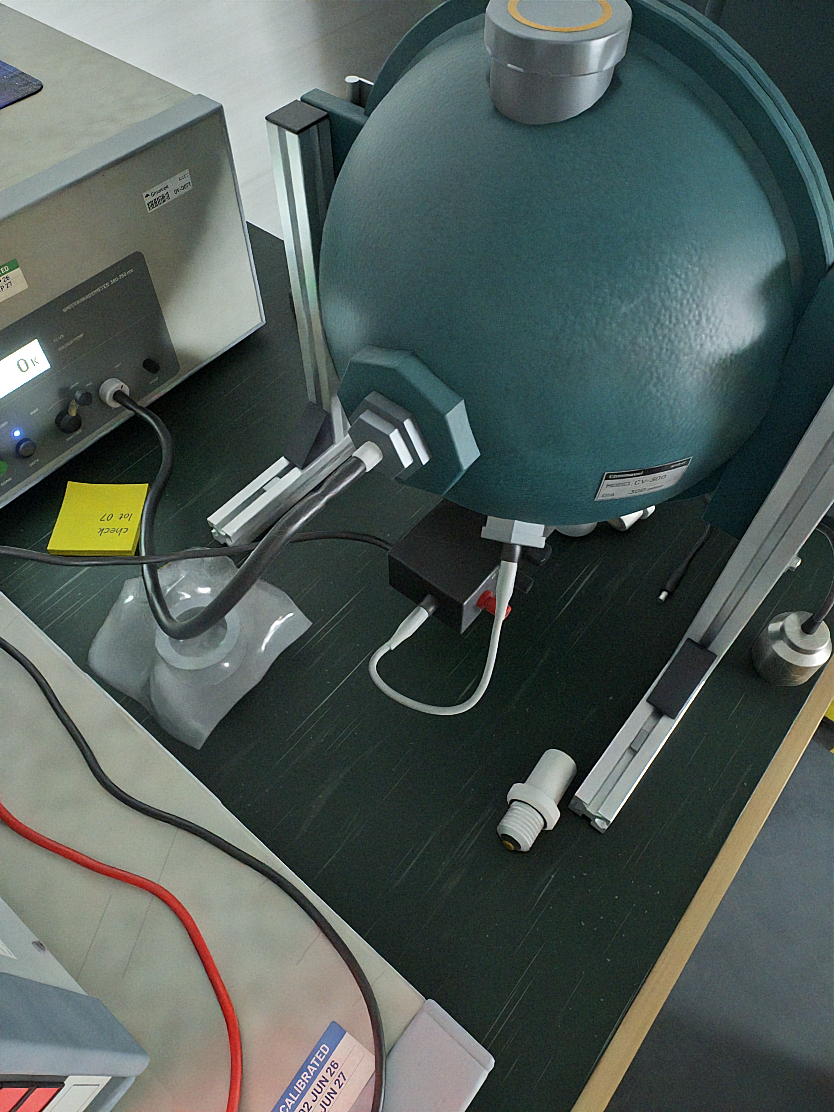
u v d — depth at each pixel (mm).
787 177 358
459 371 388
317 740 599
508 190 354
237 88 1325
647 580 682
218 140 683
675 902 534
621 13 335
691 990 1159
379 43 1524
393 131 395
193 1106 273
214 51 1254
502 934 522
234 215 743
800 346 398
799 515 430
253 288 815
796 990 1159
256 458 762
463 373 387
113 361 723
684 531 712
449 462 413
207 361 818
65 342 672
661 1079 1097
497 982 506
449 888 539
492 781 581
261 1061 280
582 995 502
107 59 714
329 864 548
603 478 418
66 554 696
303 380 824
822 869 1256
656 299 357
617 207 347
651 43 358
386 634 652
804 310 393
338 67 1475
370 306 407
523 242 354
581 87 340
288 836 559
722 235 356
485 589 573
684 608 665
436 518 593
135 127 643
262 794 576
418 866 547
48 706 357
